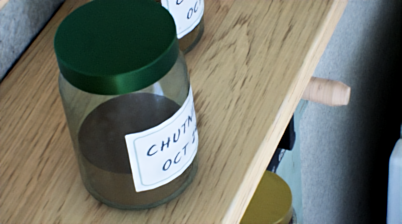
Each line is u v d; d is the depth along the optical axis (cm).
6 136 66.1
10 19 69.8
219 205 60.4
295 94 67.6
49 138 65.6
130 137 56.0
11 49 70.7
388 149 216.6
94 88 54.2
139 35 55.4
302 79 68.4
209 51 70.1
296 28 70.9
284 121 66.5
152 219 60.1
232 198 60.7
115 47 54.9
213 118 65.5
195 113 66.0
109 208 61.0
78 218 60.7
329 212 176.1
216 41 70.8
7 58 70.5
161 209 60.6
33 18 72.6
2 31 69.2
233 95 66.8
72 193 62.1
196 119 65.6
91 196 61.8
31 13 72.2
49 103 67.9
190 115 58.5
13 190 62.8
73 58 54.6
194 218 59.9
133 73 53.6
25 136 65.9
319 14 71.8
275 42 70.1
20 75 70.1
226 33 71.3
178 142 58.1
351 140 180.3
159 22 56.1
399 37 201.5
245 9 72.9
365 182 200.6
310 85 107.2
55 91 68.7
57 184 62.8
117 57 54.3
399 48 204.0
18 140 65.8
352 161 184.9
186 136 58.6
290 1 73.1
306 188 157.3
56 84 69.2
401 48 206.0
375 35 180.4
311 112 150.4
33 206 61.7
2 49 69.7
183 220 59.9
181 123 57.6
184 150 59.0
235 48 70.1
